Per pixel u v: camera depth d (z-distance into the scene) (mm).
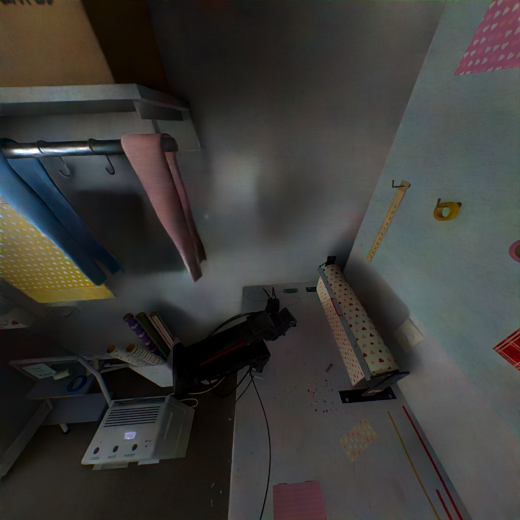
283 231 788
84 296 692
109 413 880
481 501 391
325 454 496
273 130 540
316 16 403
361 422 546
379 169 636
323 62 451
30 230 495
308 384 629
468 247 371
